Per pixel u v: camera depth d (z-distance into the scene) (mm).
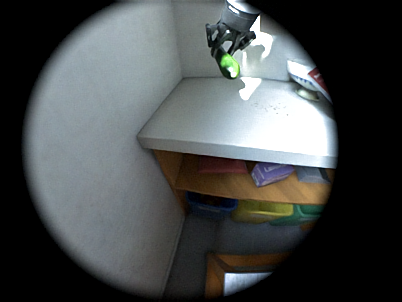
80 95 128
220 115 259
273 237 662
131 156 250
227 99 309
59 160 112
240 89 350
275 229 695
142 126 278
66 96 111
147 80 270
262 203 809
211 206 573
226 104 290
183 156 552
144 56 240
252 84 374
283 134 192
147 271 346
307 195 324
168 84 388
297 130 193
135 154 263
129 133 236
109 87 171
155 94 316
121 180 224
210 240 747
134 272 265
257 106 269
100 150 172
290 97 288
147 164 318
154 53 276
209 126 237
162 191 437
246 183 414
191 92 371
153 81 296
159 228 437
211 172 454
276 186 380
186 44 410
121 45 172
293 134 188
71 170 127
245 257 540
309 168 388
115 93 186
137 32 199
